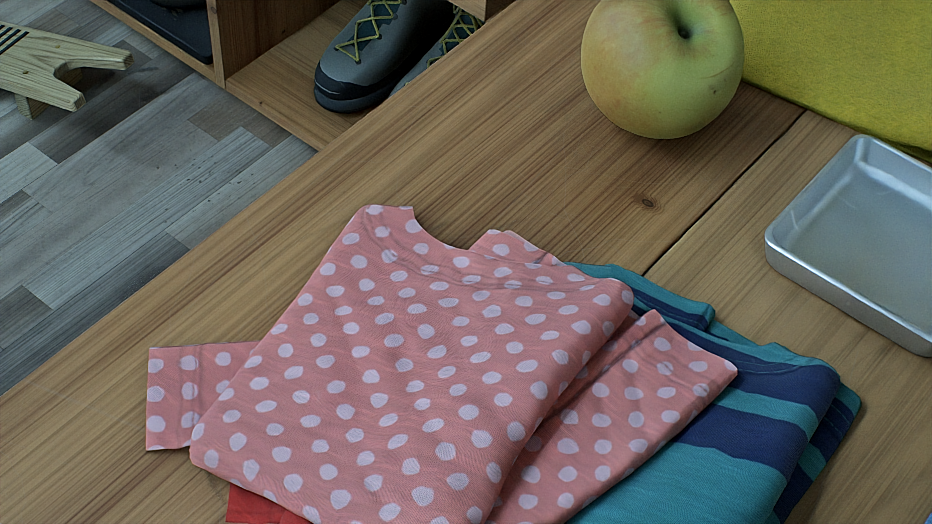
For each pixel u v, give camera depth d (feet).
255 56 5.915
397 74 5.764
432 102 2.059
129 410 1.688
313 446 1.575
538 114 2.054
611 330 1.694
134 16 6.014
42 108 5.953
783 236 1.891
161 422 1.668
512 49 2.143
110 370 1.724
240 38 5.764
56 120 5.941
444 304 1.738
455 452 1.521
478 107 2.057
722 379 1.663
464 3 4.382
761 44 2.145
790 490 1.644
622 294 1.722
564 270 1.796
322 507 1.509
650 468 1.588
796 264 1.826
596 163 1.996
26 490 1.611
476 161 1.986
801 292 1.861
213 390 1.701
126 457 1.646
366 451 1.557
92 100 6.030
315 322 1.735
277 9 5.861
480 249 1.838
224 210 5.663
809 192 1.902
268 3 5.789
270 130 5.968
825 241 1.909
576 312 1.689
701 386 1.654
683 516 1.519
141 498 1.612
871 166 1.991
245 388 1.659
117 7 6.079
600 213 1.934
